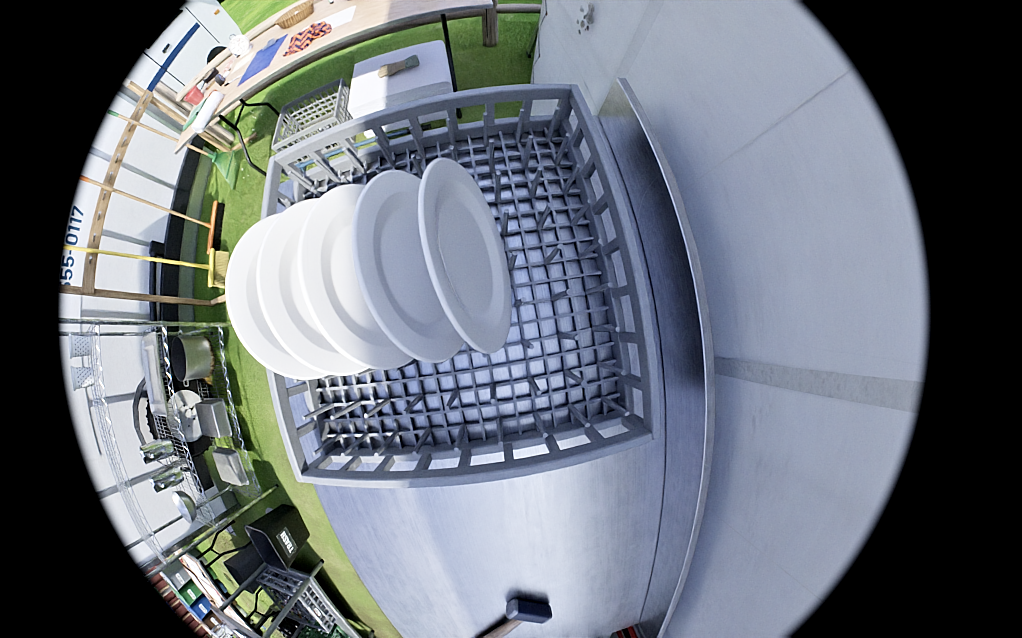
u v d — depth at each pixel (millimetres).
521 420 357
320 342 222
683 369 306
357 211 167
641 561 341
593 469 353
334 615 922
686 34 177
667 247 306
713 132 232
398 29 1042
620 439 265
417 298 245
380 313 179
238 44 480
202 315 1261
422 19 1017
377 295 180
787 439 177
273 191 281
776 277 202
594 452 257
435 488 352
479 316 254
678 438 318
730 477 274
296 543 1020
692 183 316
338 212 206
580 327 363
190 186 1090
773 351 217
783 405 194
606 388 359
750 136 178
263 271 167
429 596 338
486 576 342
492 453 327
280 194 299
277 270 182
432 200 184
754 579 144
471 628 332
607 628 328
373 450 342
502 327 289
